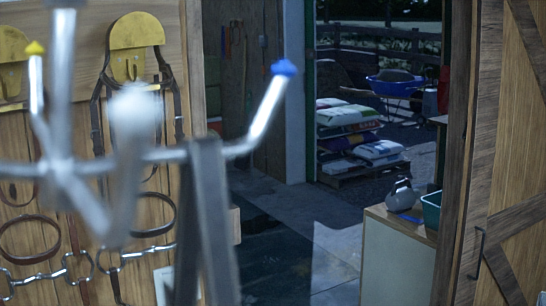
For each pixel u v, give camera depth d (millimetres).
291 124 5169
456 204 1849
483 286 1928
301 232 4276
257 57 5444
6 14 888
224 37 5975
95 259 1050
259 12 5257
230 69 6029
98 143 999
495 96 1642
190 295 364
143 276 1189
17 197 998
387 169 5731
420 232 2226
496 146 1742
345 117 5435
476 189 1699
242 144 315
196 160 294
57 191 256
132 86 931
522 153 1851
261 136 319
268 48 5224
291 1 4847
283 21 4904
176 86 1056
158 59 1031
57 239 1062
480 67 1566
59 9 939
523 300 2137
